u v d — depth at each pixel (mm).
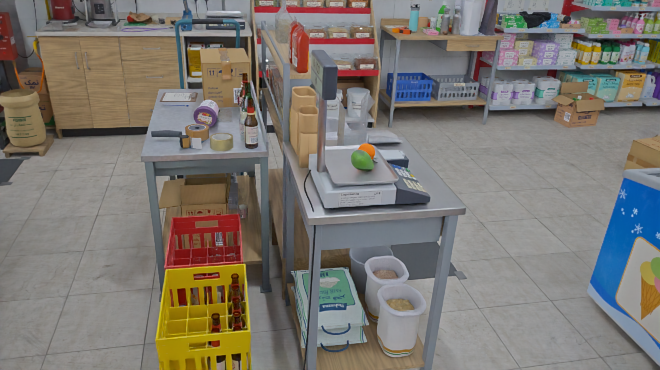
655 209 2257
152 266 2872
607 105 5504
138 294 2656
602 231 3412
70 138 4428
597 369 2329
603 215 3606
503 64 5072
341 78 5091
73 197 3523
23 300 2580
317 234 1745
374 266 2351
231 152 2347
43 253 2938
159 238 2468
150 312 2540
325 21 4731
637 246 2366
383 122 5108
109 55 4168
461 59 5381
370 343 2217
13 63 4106
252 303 2631
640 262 2354
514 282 2879
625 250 2438
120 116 4398
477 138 4825
